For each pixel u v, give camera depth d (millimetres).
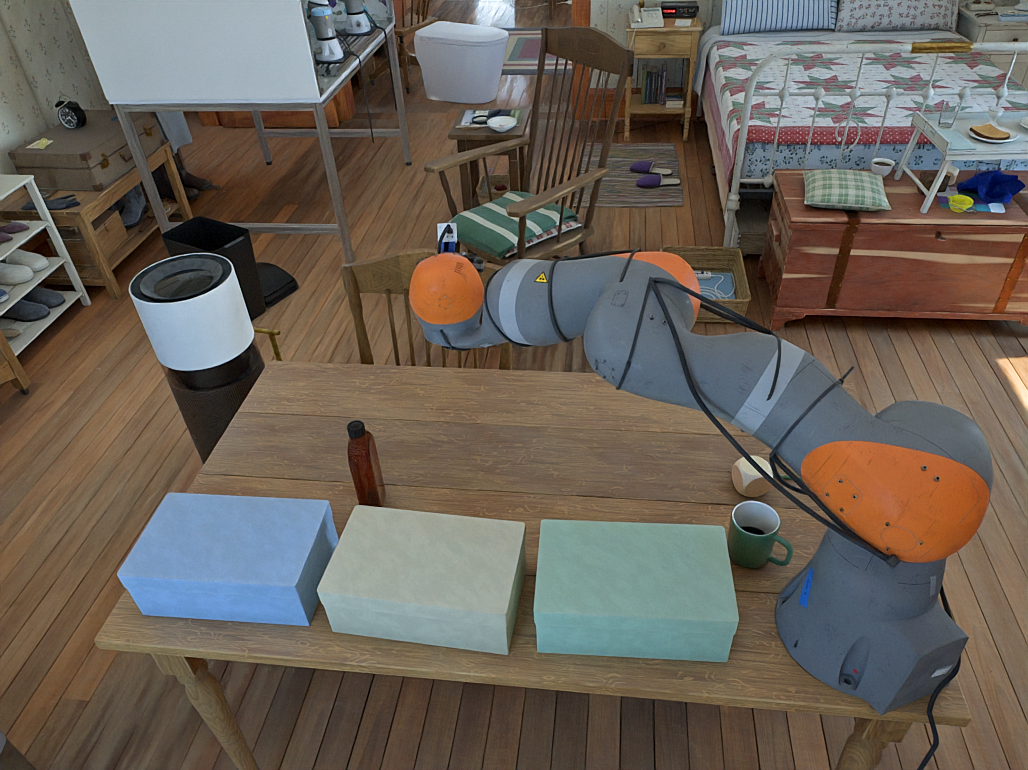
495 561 1228
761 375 988
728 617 1128
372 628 1244
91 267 3643
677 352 1000
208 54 3165
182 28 3110
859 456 931
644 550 1232
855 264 2959
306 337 3307
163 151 3945
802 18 4393
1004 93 2957
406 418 1694
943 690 1145
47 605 2258
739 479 1453
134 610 1324
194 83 3251
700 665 1195
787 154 3299
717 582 1177
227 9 3043
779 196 3079
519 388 1759
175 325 1754
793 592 1256
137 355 3257
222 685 2030
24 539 2466
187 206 4172
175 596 1267
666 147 4781
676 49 4518
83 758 1891
